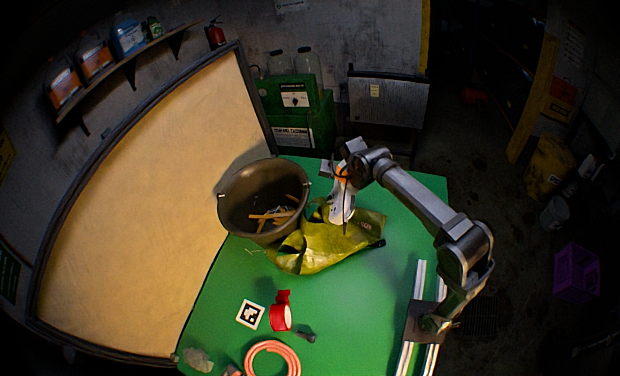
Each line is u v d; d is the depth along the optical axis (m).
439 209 0.318
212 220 0.771
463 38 3.140
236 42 0.649
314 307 0.649
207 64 0.560
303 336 0.573
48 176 0.428
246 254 0.804
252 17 1.451
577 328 0.507
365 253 0.744
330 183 0.970
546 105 1.058
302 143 1.787
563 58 0.665
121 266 0.397
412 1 1.047
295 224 0.683
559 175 1.047
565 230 1.109
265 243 0.693
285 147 1.885
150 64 0.936
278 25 1.486
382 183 0.430
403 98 1.424
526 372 0.578
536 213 1.329
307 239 0.671
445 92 2.745
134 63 0.727
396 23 1.235
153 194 0.508
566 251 0.871
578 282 0.758
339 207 0.566
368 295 0.648
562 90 0.864
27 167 0.273
